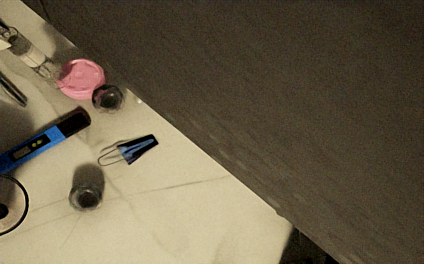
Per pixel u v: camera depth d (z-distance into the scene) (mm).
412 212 521
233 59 528
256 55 492
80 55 1489
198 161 1439
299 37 425
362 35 373
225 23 485
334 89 448
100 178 1430
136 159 1438
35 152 1427
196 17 513
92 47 797
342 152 523
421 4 317
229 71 554
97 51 795
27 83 1474
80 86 1442
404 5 327
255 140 648
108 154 1441
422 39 338
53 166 1435
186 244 1401
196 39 549
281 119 558
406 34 344
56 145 1445
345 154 522
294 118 536
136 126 1455
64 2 729
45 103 1465
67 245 1399
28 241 1400
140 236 1404
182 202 1420
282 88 506
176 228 1408
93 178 1430
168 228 1408
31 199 1419
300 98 498
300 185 662
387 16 343
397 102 404
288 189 700
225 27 491
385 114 427
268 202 798
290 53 451
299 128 546
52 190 1424
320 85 458
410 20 333
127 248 1398
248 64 515
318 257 1311
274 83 509
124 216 1413
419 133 416
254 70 516
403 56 362
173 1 520
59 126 1440
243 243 1402
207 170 1435
